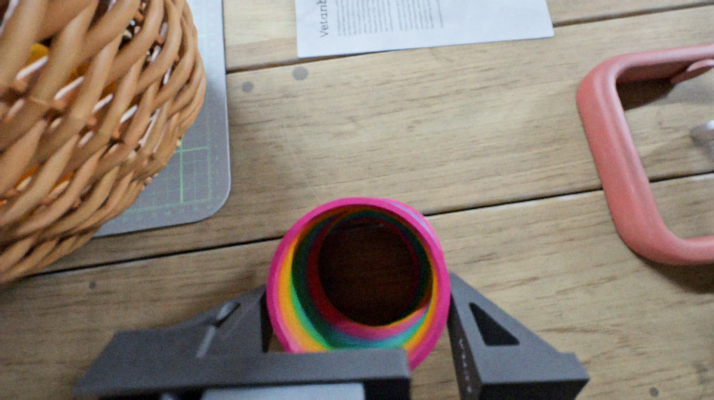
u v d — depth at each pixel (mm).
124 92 116
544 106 214
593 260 188
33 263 130
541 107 214
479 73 221
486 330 109
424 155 207
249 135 213
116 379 72
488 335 109
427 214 203
